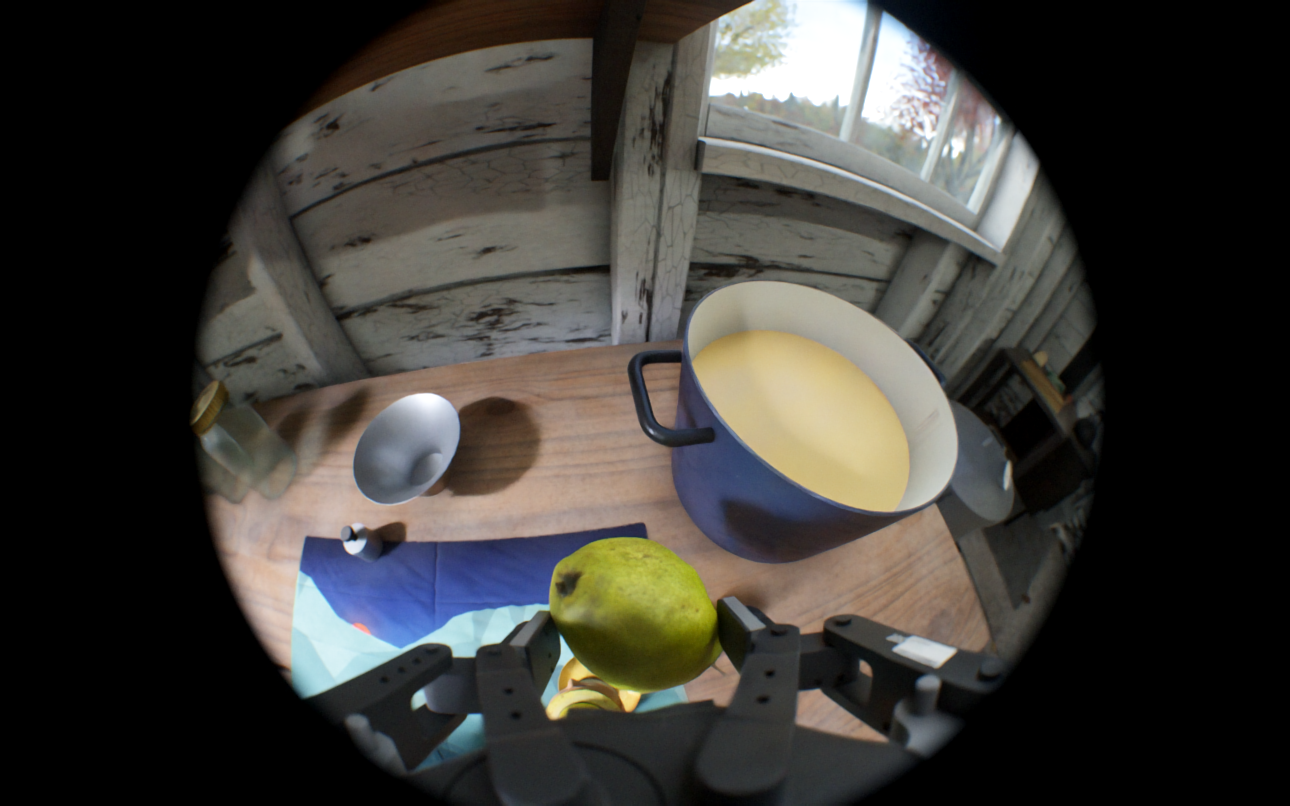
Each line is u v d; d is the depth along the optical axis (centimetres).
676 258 39.4
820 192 31.7
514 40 14.4
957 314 64.7
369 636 17.6
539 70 23.4
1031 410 91.4
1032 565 82.9
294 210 22.8
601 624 8.1
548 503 30.3
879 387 29.1
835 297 29.0
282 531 21.1
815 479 21.9
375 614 19.3
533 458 33.5
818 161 38.0
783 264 53.4
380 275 37.6
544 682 7.4
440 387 39.1
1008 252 43.6
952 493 41.5
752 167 28.7
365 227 31.0
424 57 12.3
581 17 11.5
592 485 32.0
